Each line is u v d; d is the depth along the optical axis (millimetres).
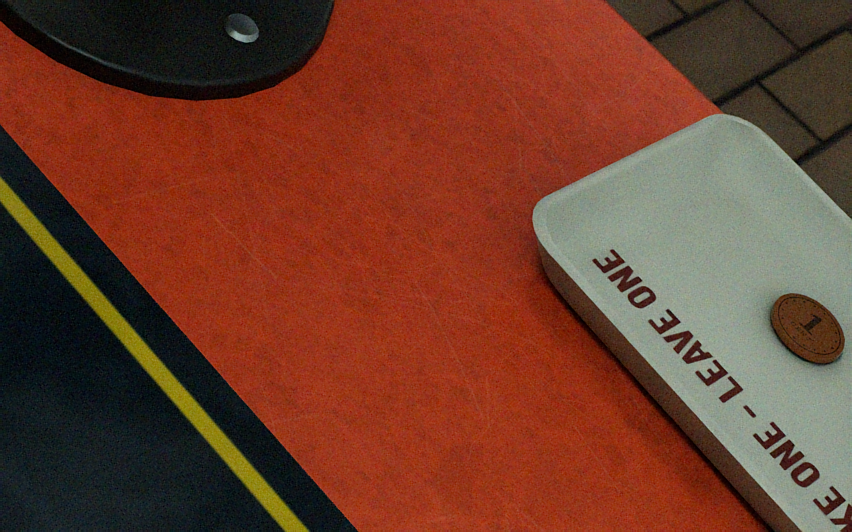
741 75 2315
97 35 476
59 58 472
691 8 2367
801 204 524
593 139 527
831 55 2410
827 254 520
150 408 414
